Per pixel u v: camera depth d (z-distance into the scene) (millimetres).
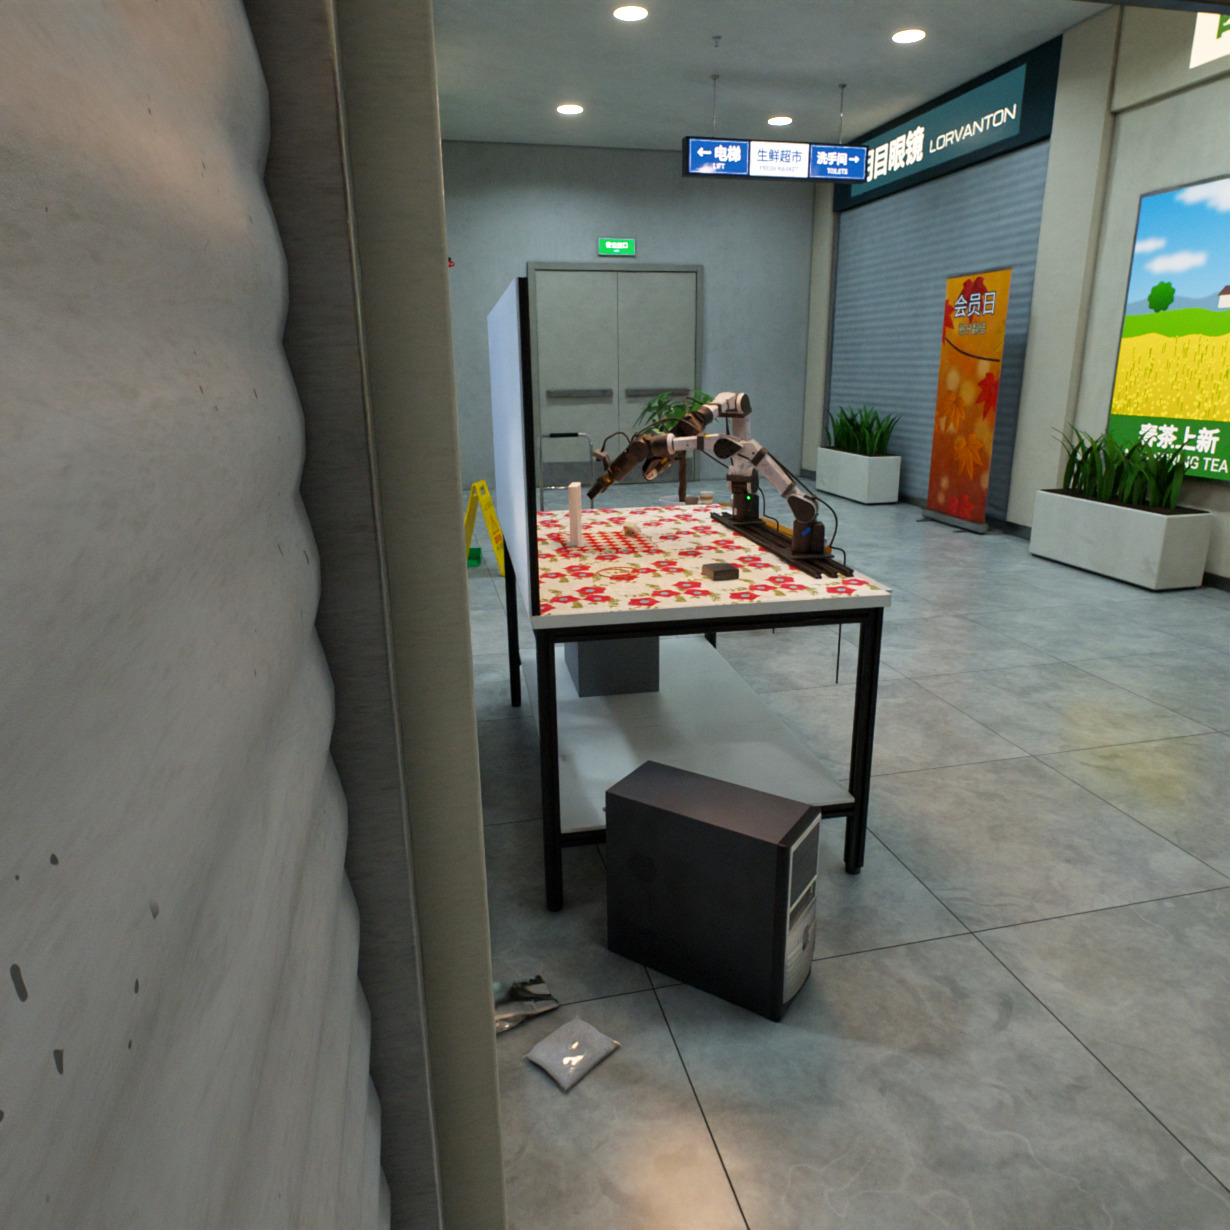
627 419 9693
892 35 5934
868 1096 1617
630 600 2061
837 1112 1583
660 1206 1410
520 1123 1567
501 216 8857
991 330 6532
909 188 7981
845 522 7392
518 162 8757
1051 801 2689
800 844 1732
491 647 4214
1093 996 1865
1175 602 4866
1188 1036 1752
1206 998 1855
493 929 2107
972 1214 1392
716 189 9279
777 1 5355
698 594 2108
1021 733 3181
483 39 5928
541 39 5939
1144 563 5102
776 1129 1549
